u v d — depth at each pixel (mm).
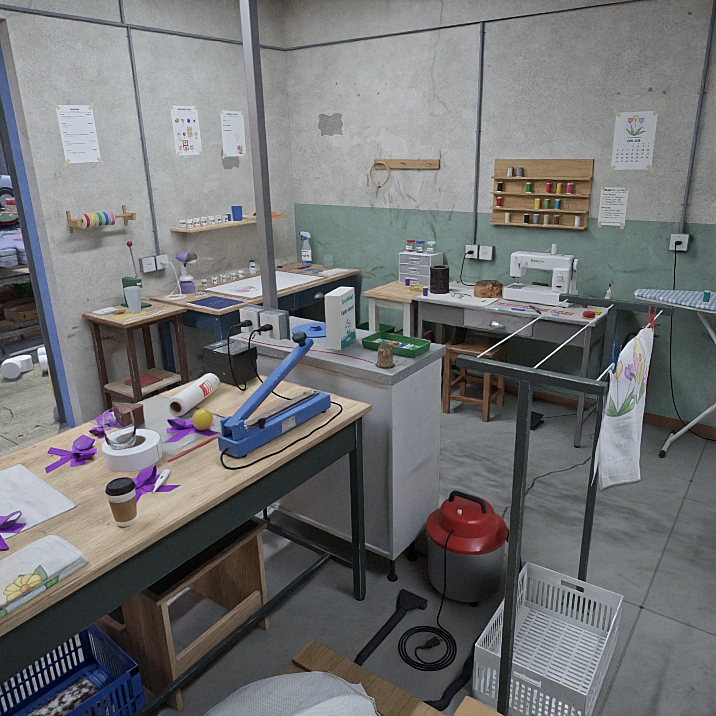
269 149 4518
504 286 3840
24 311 5586
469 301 3595
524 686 1924
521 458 1403
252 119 1942
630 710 1842
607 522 2744
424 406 2280
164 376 3768
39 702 1906
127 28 3455
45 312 3561
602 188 3461
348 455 2294
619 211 3442
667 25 3069
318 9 4213
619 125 3321
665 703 1862
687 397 3509
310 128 4535
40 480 1634
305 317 5107
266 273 2098
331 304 2259
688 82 3084
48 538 1344
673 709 1842
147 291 3879
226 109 4134
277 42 4399
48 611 1252
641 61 3178
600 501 2903
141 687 1821
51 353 3728
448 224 4091
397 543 2297
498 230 3896
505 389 4180
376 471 2232
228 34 4039
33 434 3718
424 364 2221
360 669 1848
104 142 3475
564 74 3412
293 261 4948
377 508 2282
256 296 3813
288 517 2833
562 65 3405
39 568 1236
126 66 3502
